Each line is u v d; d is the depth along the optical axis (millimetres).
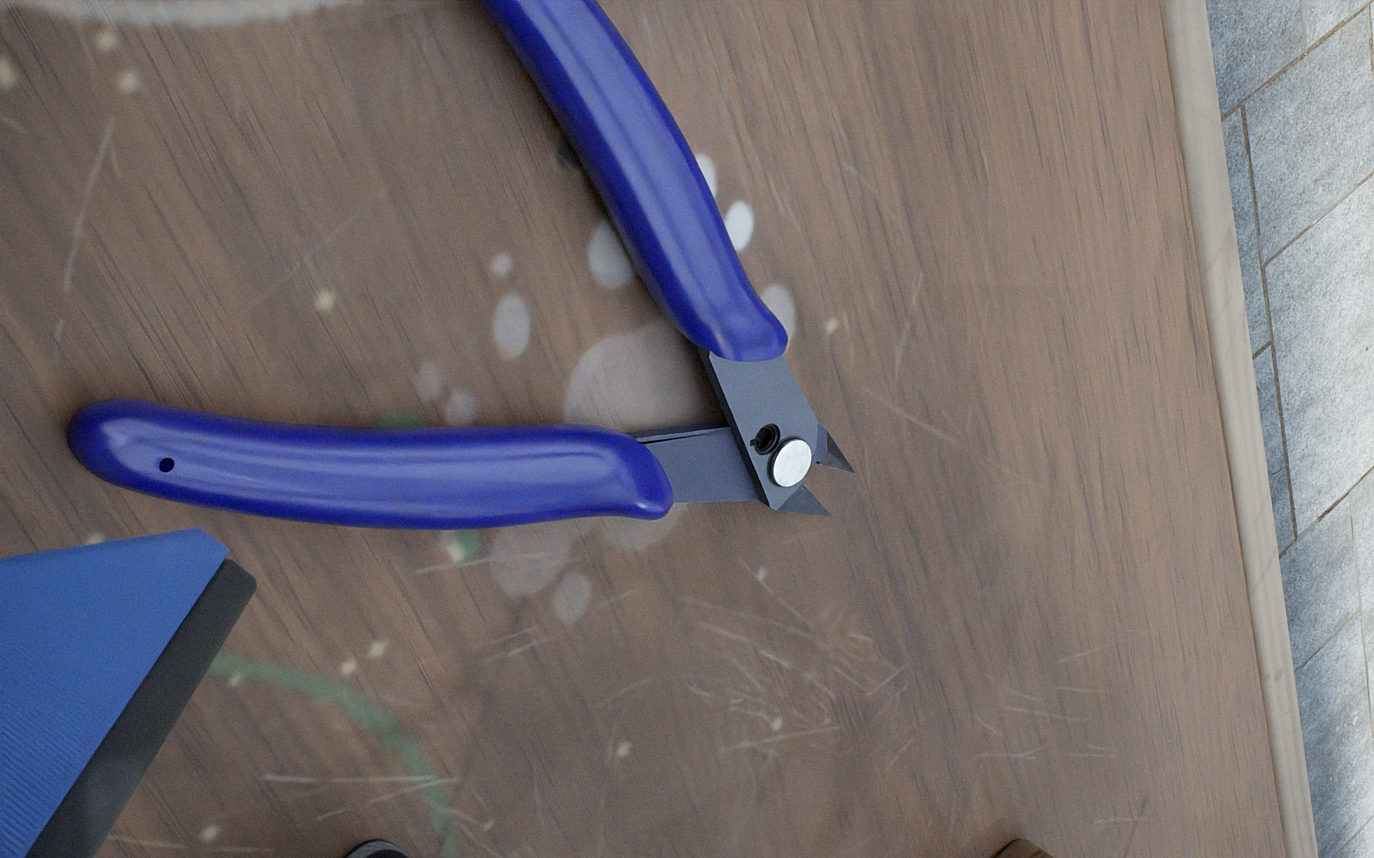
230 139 222
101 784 60
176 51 214
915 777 352
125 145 214
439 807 280
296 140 227
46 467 222
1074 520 354
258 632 249
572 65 236
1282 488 2160
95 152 213
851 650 327
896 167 292
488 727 281
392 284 243
